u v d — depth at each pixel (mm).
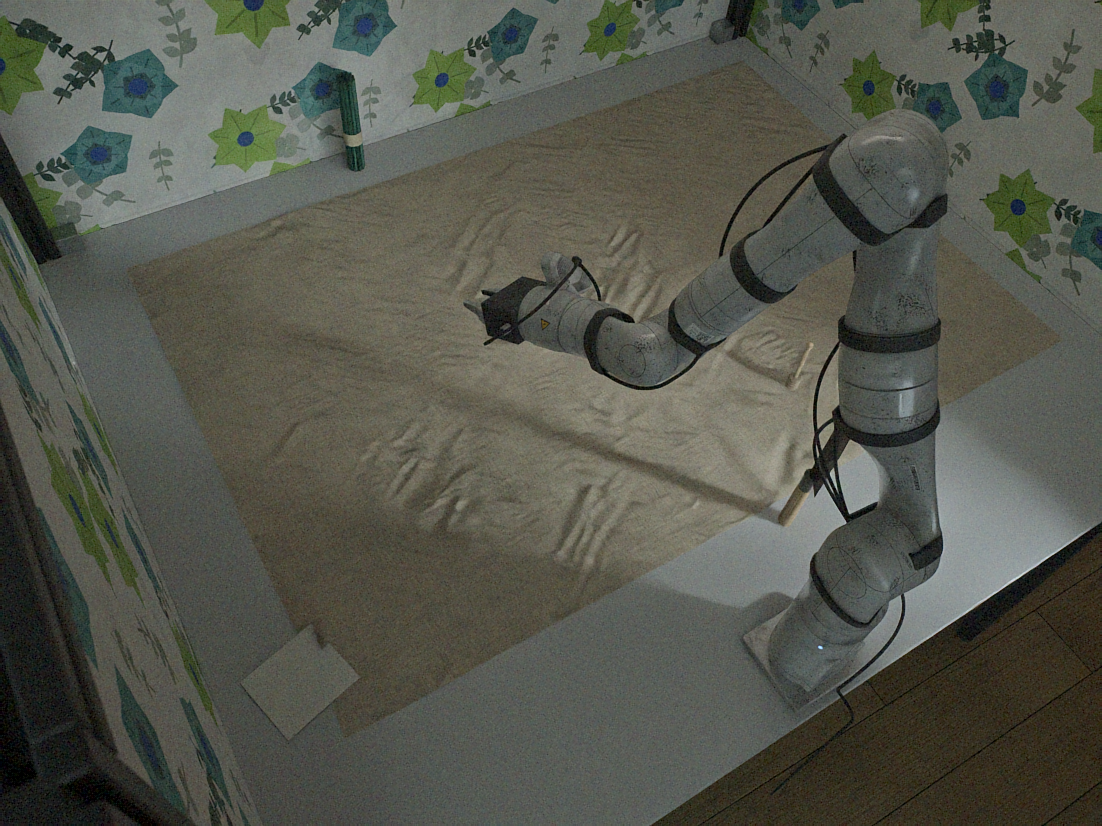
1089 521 1391
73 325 1494
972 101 1657
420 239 1654
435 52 1725
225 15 1459
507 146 1819
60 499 703
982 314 1629
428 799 1105
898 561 951
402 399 1446
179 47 1458
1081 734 2083
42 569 333
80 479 867
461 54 1760
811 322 1593
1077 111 1497
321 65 1617
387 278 1594
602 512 1349
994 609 2071
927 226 787
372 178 1742
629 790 1125
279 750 1128
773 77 2010
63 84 1404
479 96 1860
